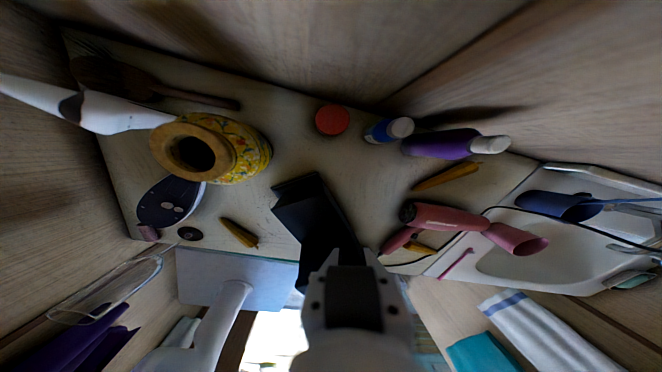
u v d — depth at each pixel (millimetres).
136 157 300
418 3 78
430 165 326
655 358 502
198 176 161
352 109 269
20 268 251
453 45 98
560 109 138
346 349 63
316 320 96
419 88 153
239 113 267
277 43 141
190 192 279
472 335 852
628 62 83
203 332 453
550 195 326
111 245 372
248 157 181
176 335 770
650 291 538
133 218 372
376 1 82
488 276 540
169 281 627
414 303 1368
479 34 87
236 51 175
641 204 395
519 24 74
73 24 209
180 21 143
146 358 371
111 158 299
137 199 346
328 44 126
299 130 284
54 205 264
